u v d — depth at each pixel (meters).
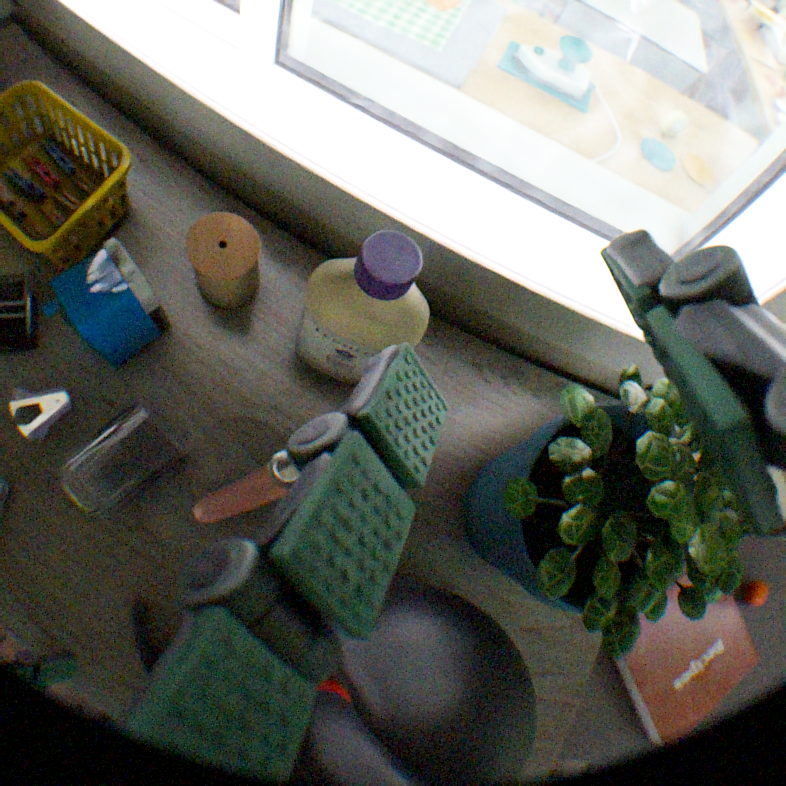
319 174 0.430
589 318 0.383
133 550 0.221
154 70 0.467
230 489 0.277
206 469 0.298
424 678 0.120
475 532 0.277
